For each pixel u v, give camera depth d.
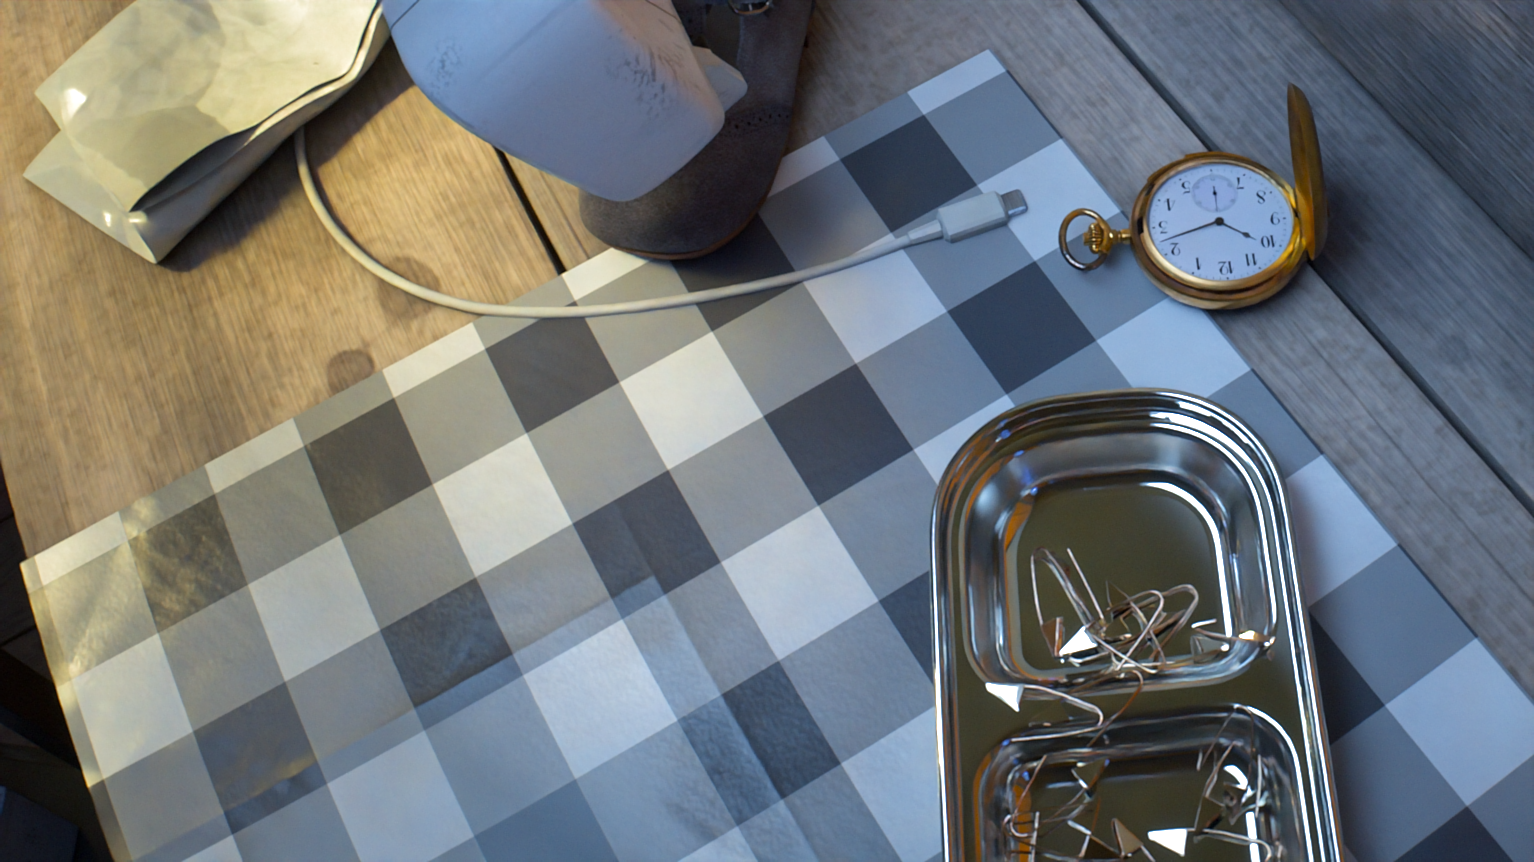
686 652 0.439
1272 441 0.482
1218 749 0.421
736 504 0.467
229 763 0.409
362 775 0.411
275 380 0.489
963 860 0.388
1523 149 0.493
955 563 0.439
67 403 0.480
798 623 0.445
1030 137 0.551
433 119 0.555
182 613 0.437
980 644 0.429
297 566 0.449
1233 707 0.415
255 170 0.540
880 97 0.564
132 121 0.529
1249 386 0.494
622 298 0.510
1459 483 0.476
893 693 0.433
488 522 0.461
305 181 0.533
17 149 0.542
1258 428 0.485
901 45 0.578
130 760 0.407
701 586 0.451
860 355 0.499
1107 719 0.413
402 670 0.431
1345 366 0.501
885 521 0.465
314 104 0.544
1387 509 0.471
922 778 0.418
